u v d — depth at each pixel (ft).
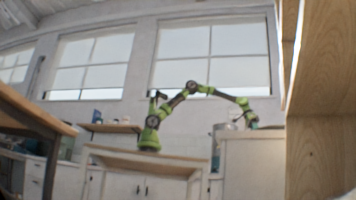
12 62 15.692
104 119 11.524
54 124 4.178
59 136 4.551
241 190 3.328
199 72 11.641
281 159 3.364
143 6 13.892
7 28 17.408
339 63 1.920
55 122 4.206
